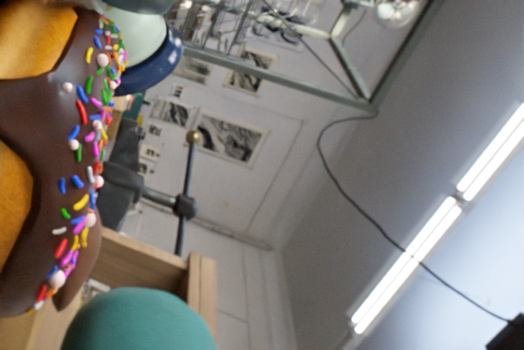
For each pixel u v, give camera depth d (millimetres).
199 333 55
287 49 6088
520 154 3473
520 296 3135
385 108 5460
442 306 3753
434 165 4347
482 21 4307
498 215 3498
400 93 5252
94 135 115
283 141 6610
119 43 152
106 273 913
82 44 125
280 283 6691
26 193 106
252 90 6454
